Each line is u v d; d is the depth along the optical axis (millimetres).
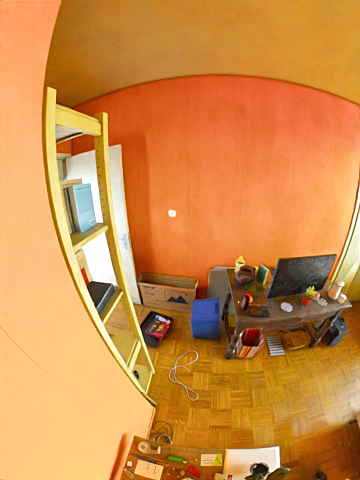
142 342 935
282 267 981
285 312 980
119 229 1701
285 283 1035
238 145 1288
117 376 430
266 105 1071
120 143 1487
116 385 410
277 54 601
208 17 397
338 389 624
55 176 312
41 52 107
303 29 294
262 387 944
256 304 1110
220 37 561
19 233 174
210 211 1582
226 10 327
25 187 178
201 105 1205
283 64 691
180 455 273
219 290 1821
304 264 967
